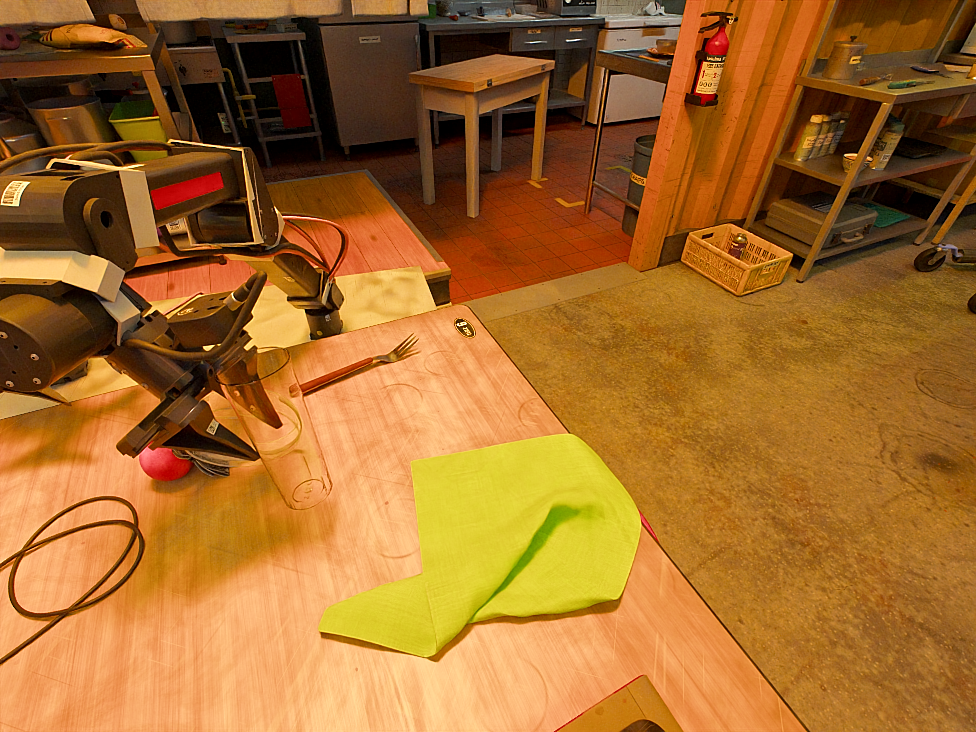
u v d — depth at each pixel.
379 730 0.383
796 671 1.085
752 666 0.420
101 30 1.530
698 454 1.561
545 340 2.024
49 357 0.323
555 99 4.440
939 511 1.406
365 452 0.599
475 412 0.654
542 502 0.519
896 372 1.884
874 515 1.394
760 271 2.247
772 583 1.238
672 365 1.905
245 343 0.497
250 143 4.011
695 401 1.750
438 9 3.902
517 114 4.872
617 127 4.645
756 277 2.250
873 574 1.259
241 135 3.951
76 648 0.427
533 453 0.598
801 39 2.081
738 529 1.356
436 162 3.795
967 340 2.049
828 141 2.326
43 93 1.849
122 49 1.580
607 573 0.481
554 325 2.108
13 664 0.416
